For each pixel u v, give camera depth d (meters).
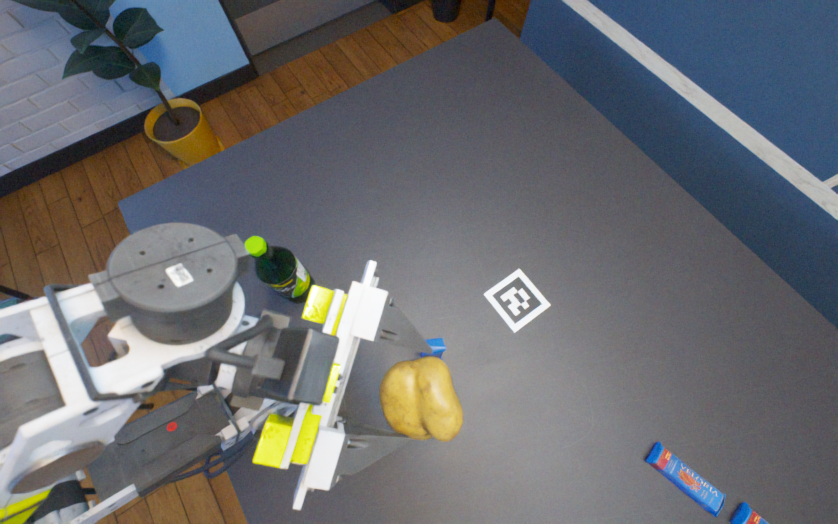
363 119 0.853
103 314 0.221
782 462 0.585
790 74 0.711
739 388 0.626
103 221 1.792
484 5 2.334
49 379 0.214
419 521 0.562
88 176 1.890
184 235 0.213
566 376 0.637
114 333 0.220
